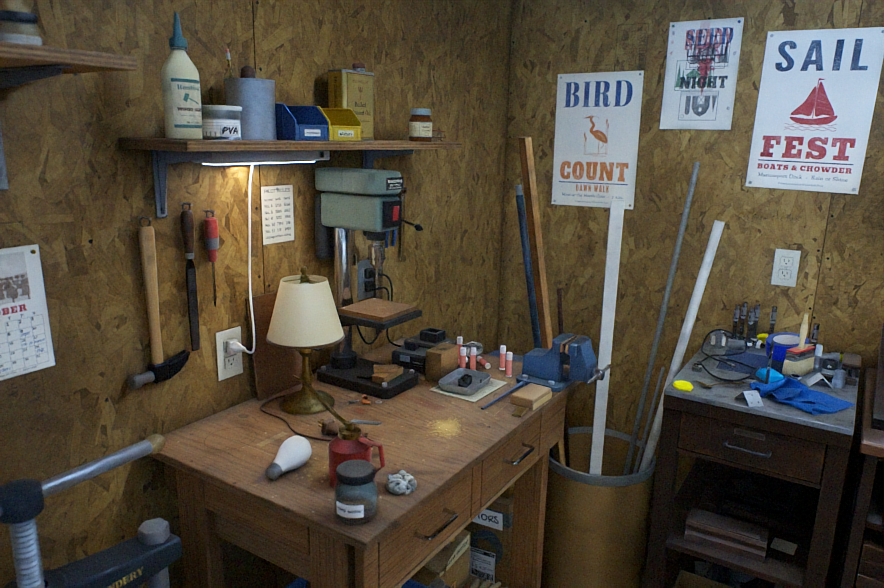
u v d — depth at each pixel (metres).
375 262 1.625
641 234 2.305
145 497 1.399
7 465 1.153
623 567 2.047
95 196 1.214
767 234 2.091
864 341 2.003
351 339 1.746
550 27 2.341
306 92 1.616
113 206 1.246
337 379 1.687
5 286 1.107
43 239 1.148
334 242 1.677
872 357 2.000
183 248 1.388
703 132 2.136
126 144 1.220
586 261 2.432
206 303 1.458
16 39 0.900
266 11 1.479
